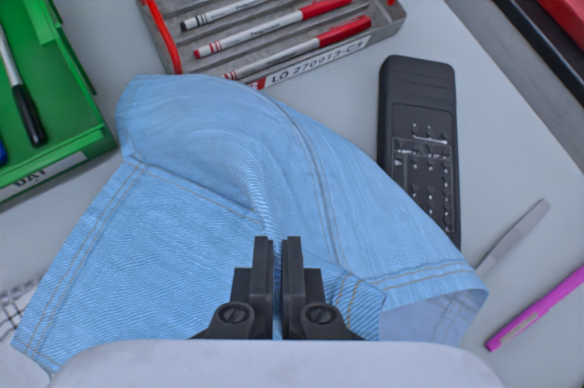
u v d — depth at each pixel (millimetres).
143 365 95
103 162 339
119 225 295
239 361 97
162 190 308
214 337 124
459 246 319
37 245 309
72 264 277
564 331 323
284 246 171
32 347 254
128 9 396
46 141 332
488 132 385
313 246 228
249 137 227
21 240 309
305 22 406
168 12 384
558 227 357
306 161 258
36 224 315
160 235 294
